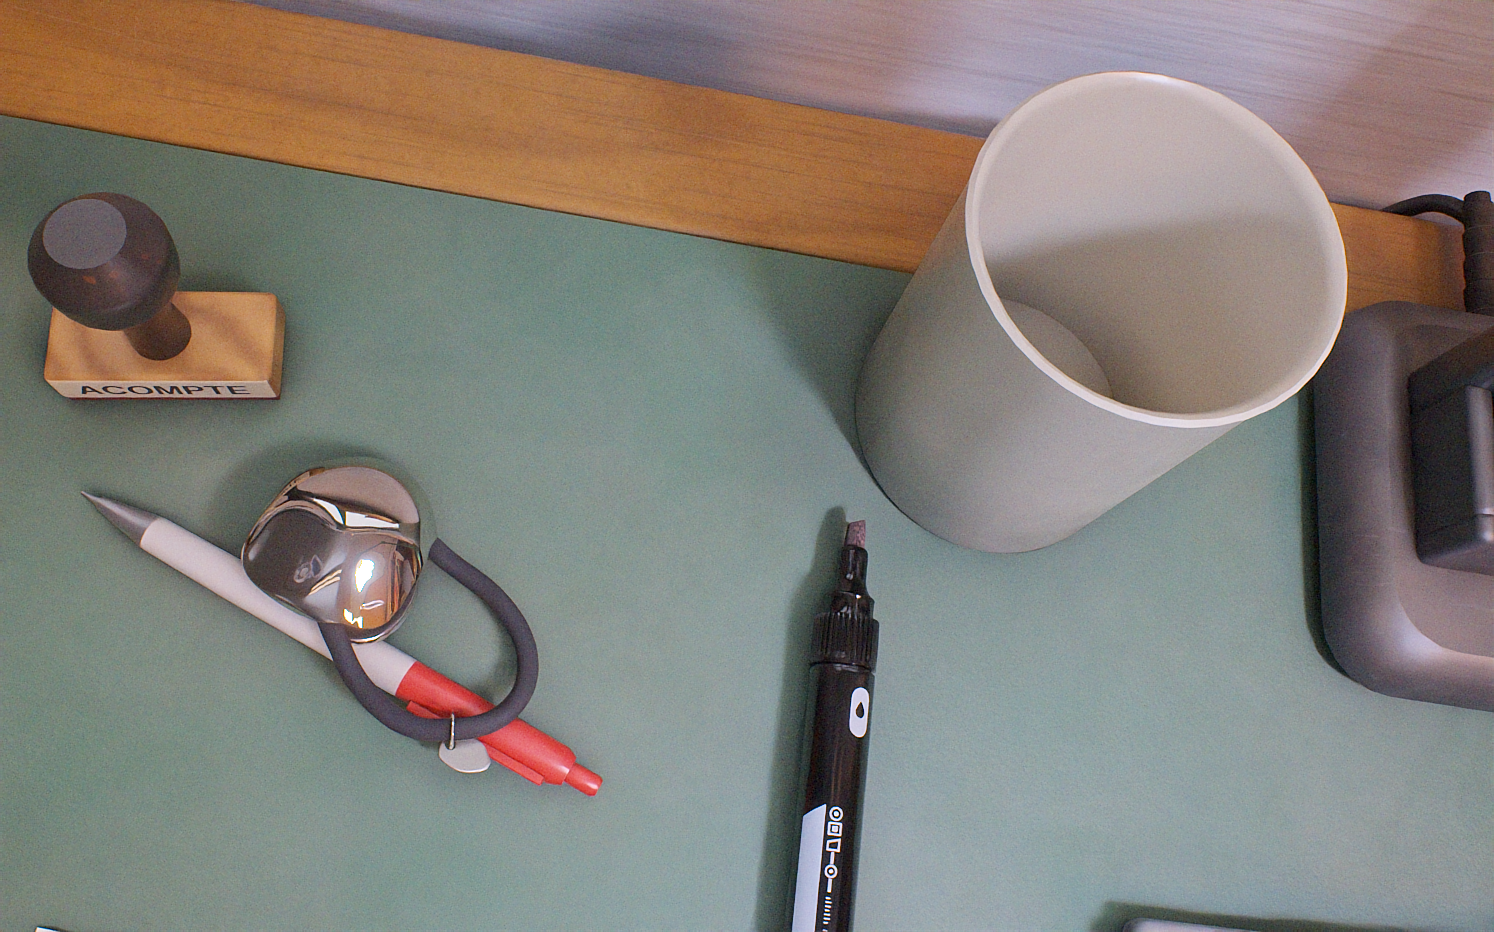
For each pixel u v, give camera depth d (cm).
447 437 31.5
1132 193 28.4
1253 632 32.5
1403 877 31.0
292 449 30.9
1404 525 31.6
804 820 28.4
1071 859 30.1
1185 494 33.5
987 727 30.9
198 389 30.1
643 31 40.2
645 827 29.1
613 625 30.5
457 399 31.9
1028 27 37.7
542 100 34.9
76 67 33.5
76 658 28.8
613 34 40.6
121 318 25.8
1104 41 37.9
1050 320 34.2
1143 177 27.8
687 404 32.6
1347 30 36.1
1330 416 33.5
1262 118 40.4
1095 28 37.4
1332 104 39.3
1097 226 30.0
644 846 29.0
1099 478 26.0
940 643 31.4
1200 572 32.9
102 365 29.3
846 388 33.3
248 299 30.3
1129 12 36.6
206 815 28.1
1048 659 31.6
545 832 28.8
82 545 29.6
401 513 28.8
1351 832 31.2
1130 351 32.3
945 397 26.5
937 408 27.1
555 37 41.1
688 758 29.8
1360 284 36.3
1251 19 36.2
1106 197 28.9
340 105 34.1
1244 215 26.5
